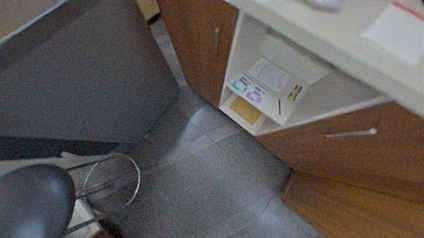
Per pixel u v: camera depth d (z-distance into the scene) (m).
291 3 0.253
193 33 0.474
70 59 0.356
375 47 0.221
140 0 1.187
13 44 0.264
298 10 0.247
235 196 0.922
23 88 0.309
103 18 0.371
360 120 0.294
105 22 0.380
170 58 1.295
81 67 0.388
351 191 0.536
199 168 0.976
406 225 0.365
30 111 0.341
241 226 0.867
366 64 0.213
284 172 0.981
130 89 0.598
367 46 0.222
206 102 1.151
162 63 0.696
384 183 0.396
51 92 0.358
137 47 0.515
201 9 0.362
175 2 0.413
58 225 0.364
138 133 0.856
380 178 0.391
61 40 0.322
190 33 0.487
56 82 0.356
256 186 0.947
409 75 0.204
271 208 0.904
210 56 0.515
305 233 0.863
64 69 0.356
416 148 0.259
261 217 0.886
